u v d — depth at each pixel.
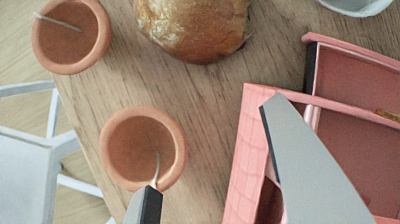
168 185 0.275
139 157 0.312
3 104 1.302
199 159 0.320
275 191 0.271
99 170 0.349
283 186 0.069
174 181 0.273
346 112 0.183
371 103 0.249
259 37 0.265
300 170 0.067
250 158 0.221
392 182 0.237
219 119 0.302
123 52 0.298
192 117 0.307
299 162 0.069
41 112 1.275
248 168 0.224
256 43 0.268
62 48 0.281
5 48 1.205
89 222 1.409
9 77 1.250
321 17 0.241
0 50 1.212
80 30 0.284
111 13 0.285
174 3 0.216
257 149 0.212
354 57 0.232
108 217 1.378
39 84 0.950
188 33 0.230
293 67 0.267
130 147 0.308
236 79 0.284
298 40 0.256
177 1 0.214
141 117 0.285
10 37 1.182
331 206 0.055
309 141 0.069
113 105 0.320
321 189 0.059
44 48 0.261
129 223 0.116
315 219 0.057
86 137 0.339
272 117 0.086
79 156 1.307
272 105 0.090
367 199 0.247
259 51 0.270
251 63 0.276
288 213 0.063
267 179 0.285
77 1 0.236
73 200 1.388
